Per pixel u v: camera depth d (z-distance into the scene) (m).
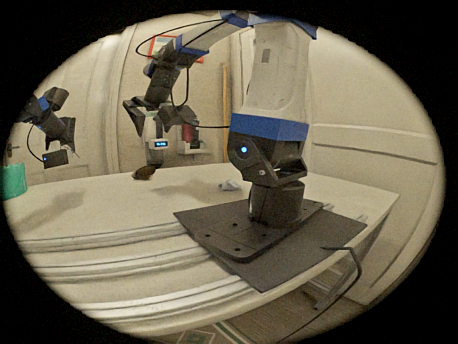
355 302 0.590
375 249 0.578
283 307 0.686
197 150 1.072
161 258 0.171
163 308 0.100
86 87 0.769
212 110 1.159
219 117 1.200
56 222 0.248
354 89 0.538
